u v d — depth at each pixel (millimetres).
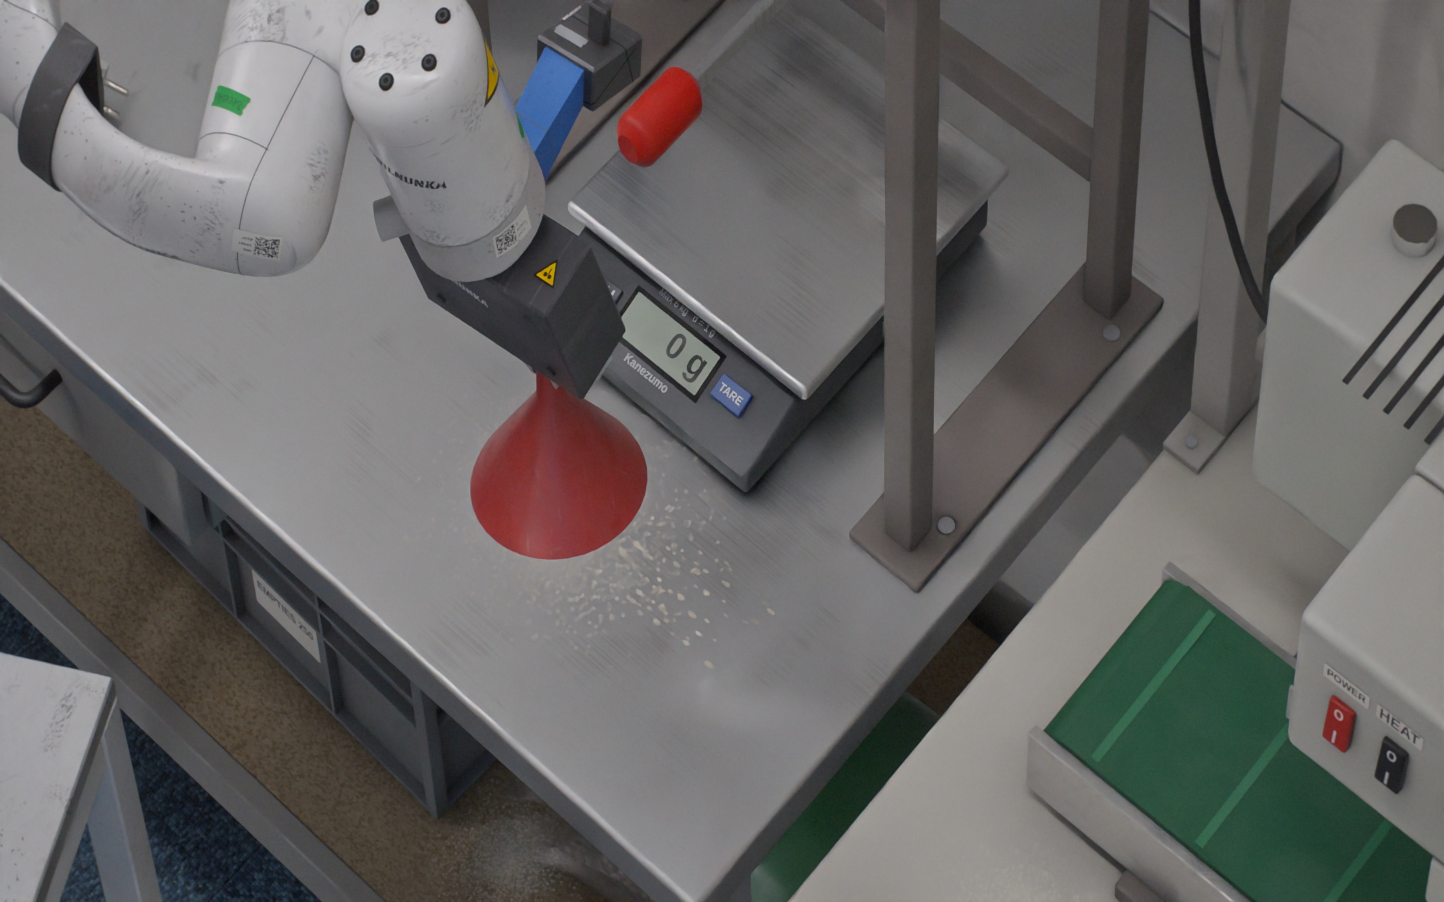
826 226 2472
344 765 3174
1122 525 2397
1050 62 2622
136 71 2654
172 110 2631
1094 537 2393
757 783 2300
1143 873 2228
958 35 2471
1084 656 2342
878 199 2483
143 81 2648
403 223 1916
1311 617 1965
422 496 2433
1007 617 3231
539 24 2663
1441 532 1990
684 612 2374
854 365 2459
